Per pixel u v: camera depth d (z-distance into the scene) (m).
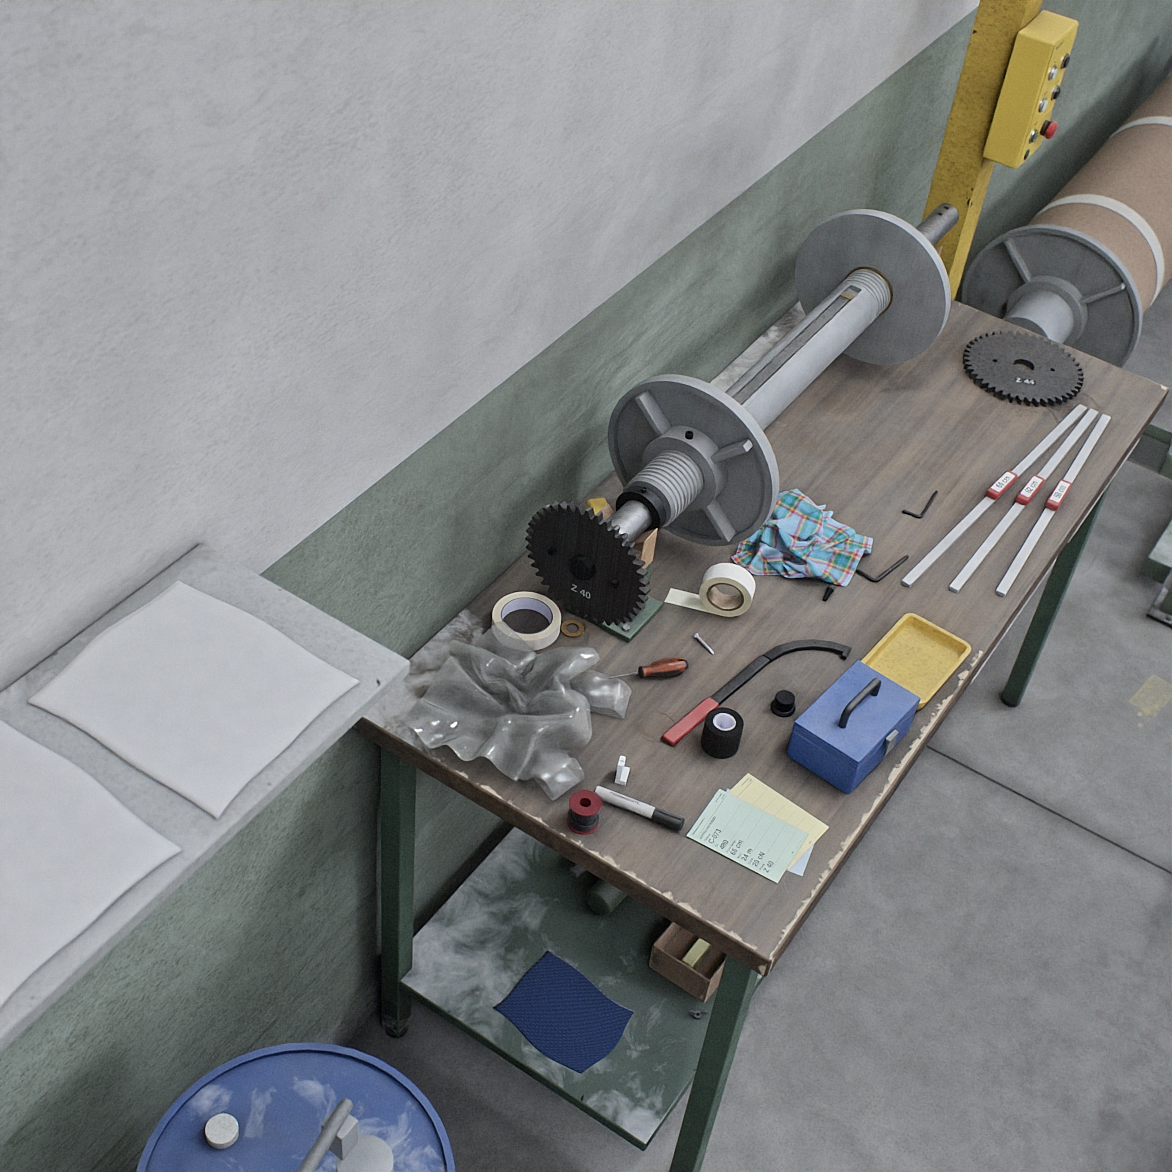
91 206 1.432
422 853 2.817
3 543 1.533
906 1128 2.895
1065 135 4.520
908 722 2.350
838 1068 2.972
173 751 1.584
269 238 1.669
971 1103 2.942
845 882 3.279
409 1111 2.041
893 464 2.841
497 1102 2.869
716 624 2.515
